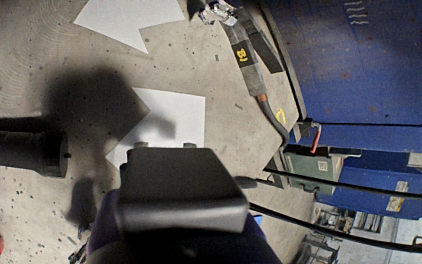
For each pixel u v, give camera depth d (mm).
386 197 1705
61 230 124
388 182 1606
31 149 87
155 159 53
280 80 344
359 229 3776
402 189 1409
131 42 167
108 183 161
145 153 56
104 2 141
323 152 682
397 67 178
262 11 298
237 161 271
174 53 201
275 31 318
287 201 2252
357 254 3165
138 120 180
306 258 2871
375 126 272
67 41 126
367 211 2116
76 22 127
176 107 205
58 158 99
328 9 223
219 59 243
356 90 275
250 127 287
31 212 105
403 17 116
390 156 1686
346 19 210
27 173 107
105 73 155
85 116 146
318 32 268
